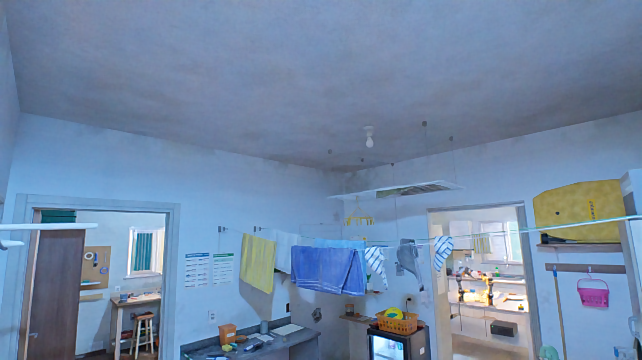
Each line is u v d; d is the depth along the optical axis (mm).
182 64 1421
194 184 2655
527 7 1090
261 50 1335
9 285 1704
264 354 2365
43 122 1943
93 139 2144
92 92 1655
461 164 3033
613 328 2070
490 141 2820
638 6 1069
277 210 3290
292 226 3412
